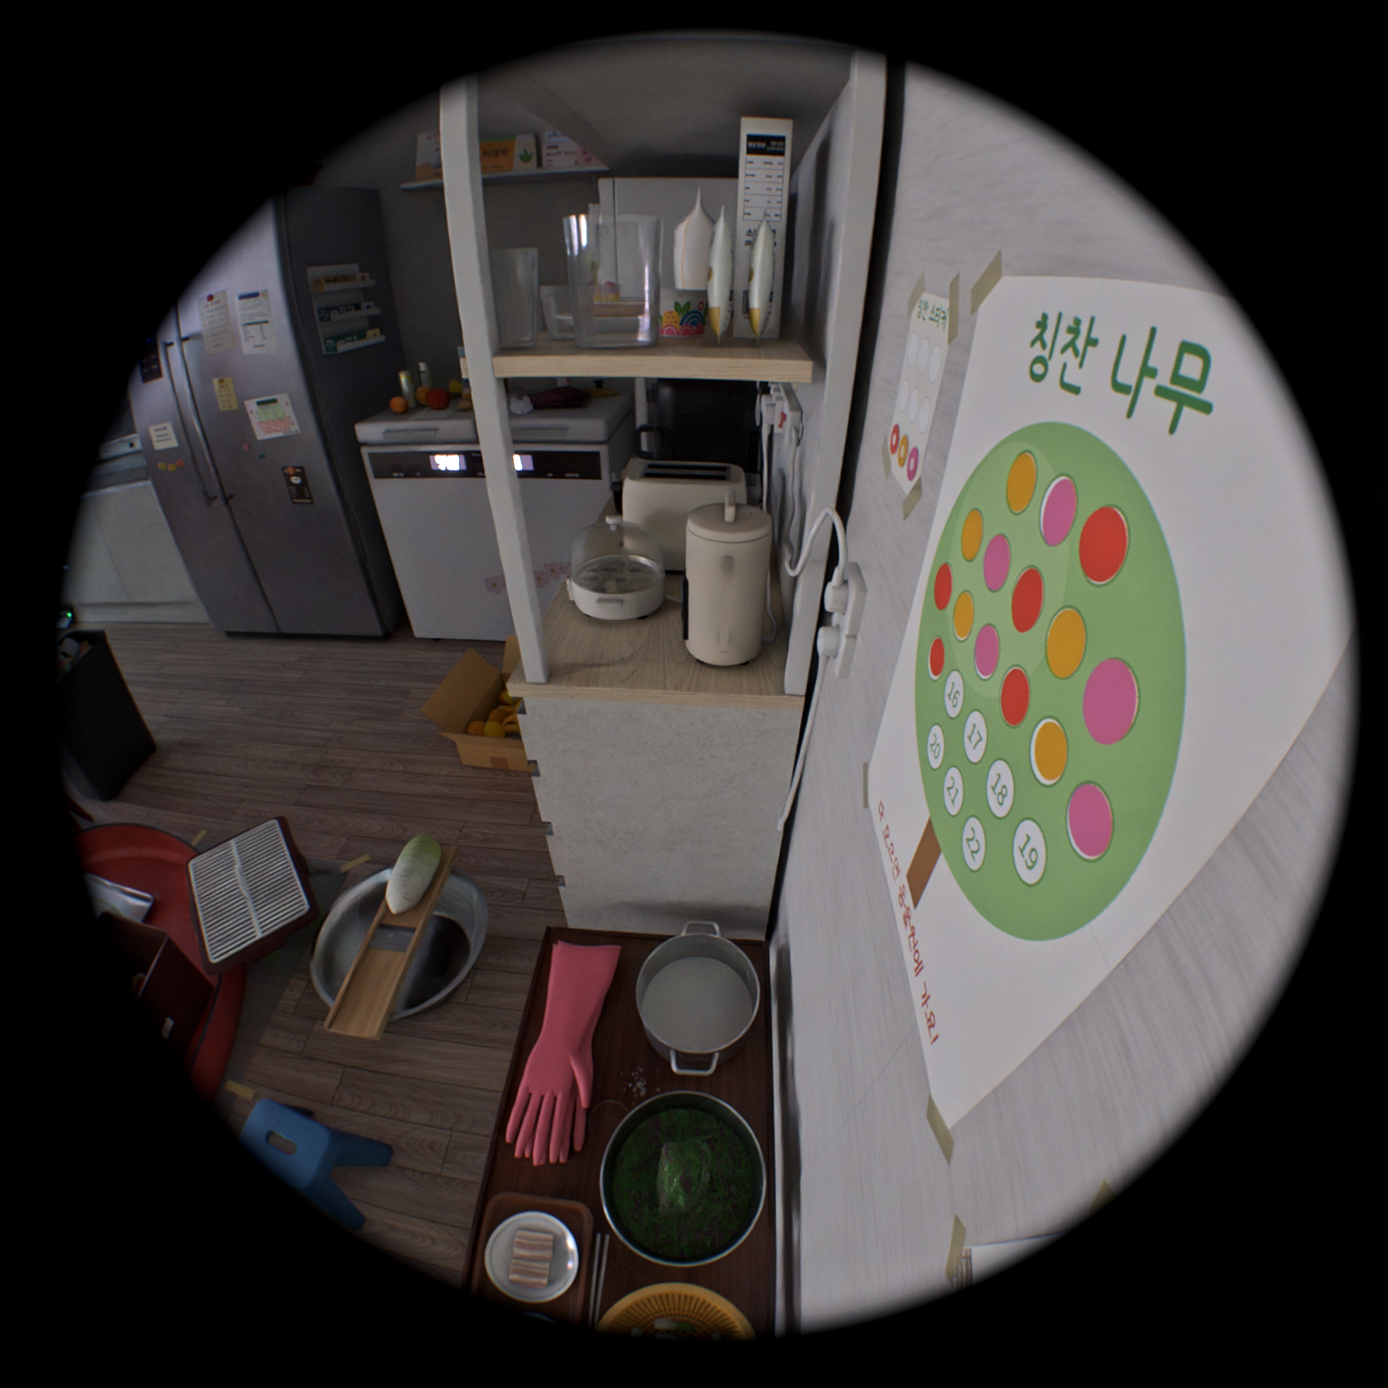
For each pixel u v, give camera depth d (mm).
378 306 2115
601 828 1045
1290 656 123
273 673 2269
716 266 603
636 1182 731
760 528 763
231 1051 1104
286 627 2386
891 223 502
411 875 1276
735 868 1100
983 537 315
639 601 964
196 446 1891
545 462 1951
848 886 597
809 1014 765
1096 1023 190
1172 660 169
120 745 1687
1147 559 182
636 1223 688
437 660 2369
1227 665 146
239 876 1223
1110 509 202
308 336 1745
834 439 618
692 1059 866
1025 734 262
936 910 355
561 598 1056
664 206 1015
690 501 1043
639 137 819
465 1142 1032
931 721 385
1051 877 231
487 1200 738
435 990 1283
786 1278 722
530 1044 934
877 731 519
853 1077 514
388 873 1393
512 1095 865
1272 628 130
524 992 1296
